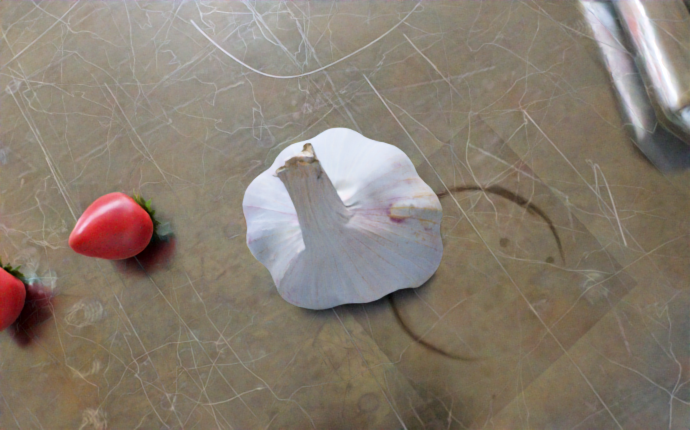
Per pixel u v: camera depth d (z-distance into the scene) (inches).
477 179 9.26
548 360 8.56
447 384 8.60
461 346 8.71
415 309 8.89
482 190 9.21
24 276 9.23
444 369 8.66
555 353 8.57
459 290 8.90
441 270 8.99
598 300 8.69
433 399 8.57
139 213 8.84
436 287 8.94
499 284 8.87
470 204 9.18
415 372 8.68
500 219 9.09
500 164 9.28
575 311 8.68
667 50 8.44
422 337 8.79
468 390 8.56
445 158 9.38
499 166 9.28
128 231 8.67
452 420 8.48
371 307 8.95
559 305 8.72
